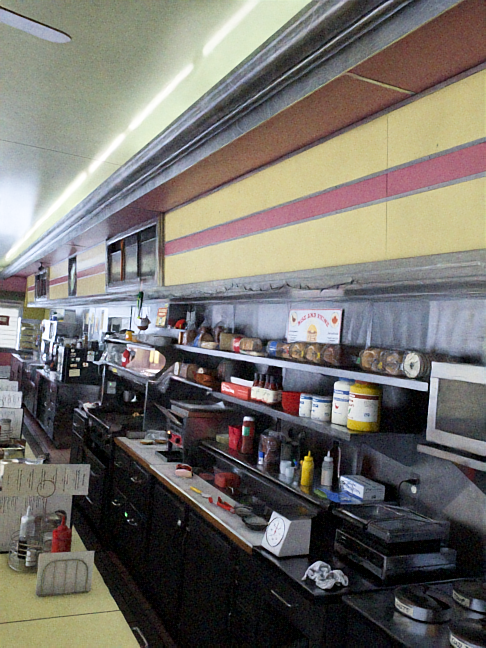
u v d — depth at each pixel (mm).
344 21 1705
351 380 2989
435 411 2227
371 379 2663
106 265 6799
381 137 2492
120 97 3053
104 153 4070
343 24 1723
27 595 1881
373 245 2538
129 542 4295
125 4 2172
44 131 3728
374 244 2532
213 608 2978
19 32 2463
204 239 4254
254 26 2231
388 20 1642
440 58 2004
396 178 2407
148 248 5438
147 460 4120
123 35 2403
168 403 5083
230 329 4897
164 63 2616
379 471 3091
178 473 3724
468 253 2046
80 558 1928
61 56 2649
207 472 3954
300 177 3075
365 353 2899
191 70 2657
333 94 2368
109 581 4317
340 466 3395
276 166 3304
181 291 4623
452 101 2137
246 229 3642
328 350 3173
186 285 4532
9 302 14700
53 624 1716
